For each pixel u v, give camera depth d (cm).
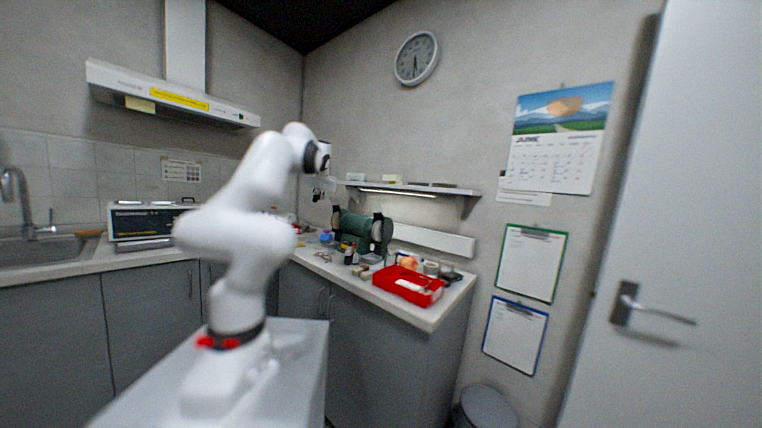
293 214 190.2
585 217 78.8
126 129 117.4
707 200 52.0
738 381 50.1
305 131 69.4
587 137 76.9
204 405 36.4
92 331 80.3
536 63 85.7
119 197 119.1
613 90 72.1
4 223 92.5
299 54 188.4
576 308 81.6
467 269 108.7
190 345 54.4
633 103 69.3
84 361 79.8
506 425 81.6
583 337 70.2
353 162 158.0
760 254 47.5
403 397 72.3
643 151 58.7
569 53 78.9
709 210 51.9
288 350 56.6
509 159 93.7
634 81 68.8
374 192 146.4
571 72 78.9
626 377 62.7
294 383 47.2
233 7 142.3
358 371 86.5
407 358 70.5
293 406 42.1
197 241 39.9
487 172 100.4
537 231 88.1
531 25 85.9
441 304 73.5
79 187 107.5
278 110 182.8
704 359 53.3
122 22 109.5
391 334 74.4
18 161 92.8
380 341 77.9
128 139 118.7
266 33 164.7
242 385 41.0
